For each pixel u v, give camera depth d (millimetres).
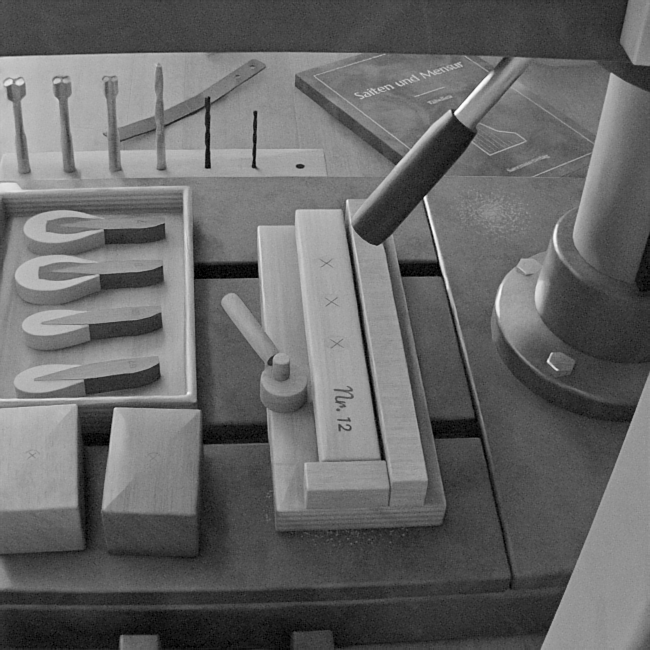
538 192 695
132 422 497
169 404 523
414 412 508
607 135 502
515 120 837
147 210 649
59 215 629
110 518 463
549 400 562
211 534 493
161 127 702
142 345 571
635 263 526
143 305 593
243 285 617
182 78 879
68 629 487
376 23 312
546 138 821
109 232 623
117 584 470
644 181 496
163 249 628
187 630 493
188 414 502
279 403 523
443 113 838
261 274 600
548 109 852
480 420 552
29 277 589
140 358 549
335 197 680
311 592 478
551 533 501
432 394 564
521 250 651
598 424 553
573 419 555
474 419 555
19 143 699
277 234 625
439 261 642
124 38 309
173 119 832
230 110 847
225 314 599
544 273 571
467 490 519
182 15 306
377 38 316
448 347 590
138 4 302
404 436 497
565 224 566
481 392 565
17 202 636
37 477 470
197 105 847
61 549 479
